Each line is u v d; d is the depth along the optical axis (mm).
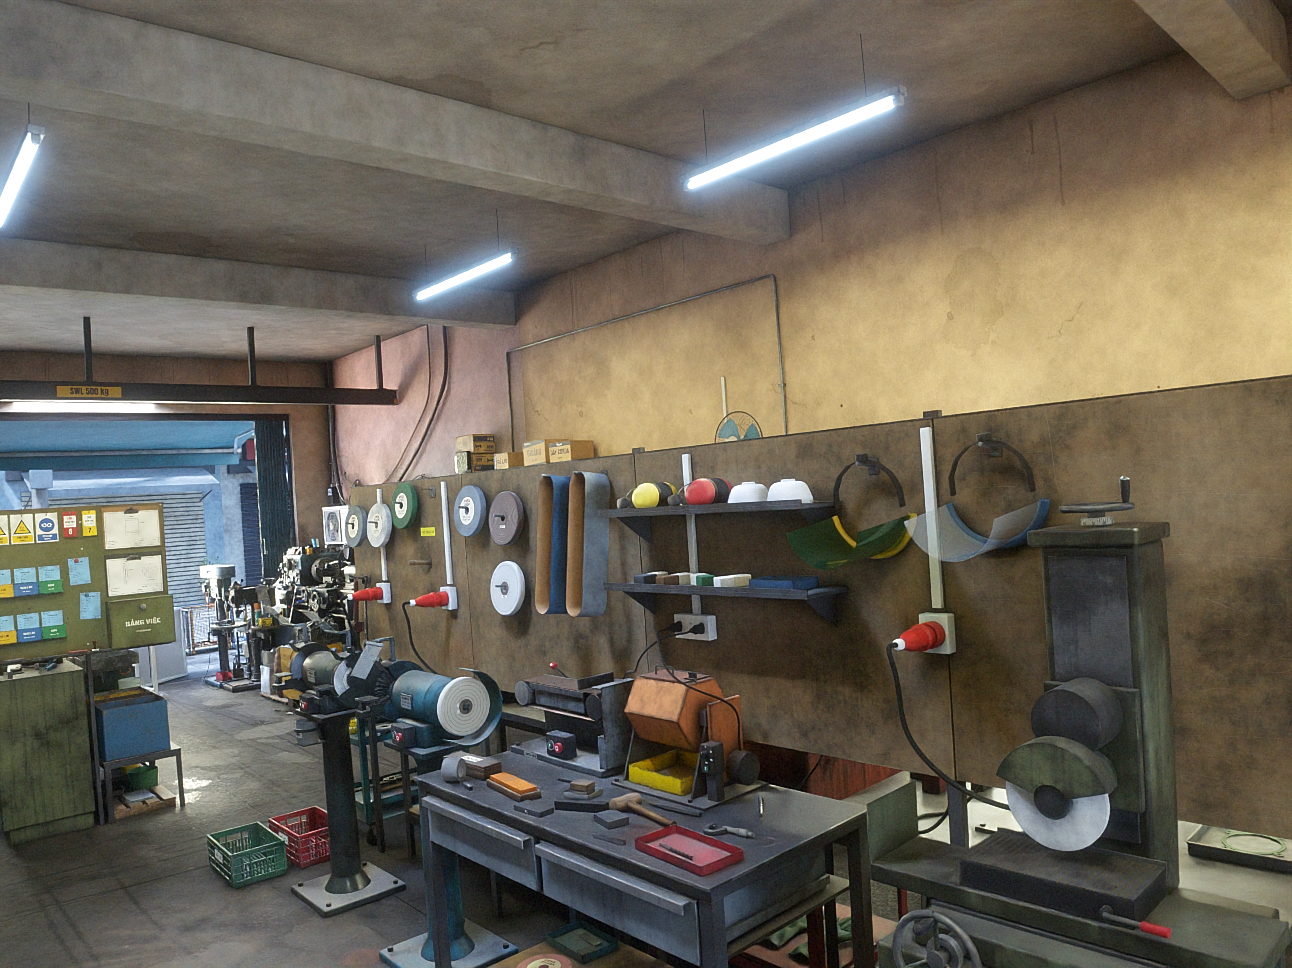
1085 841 1467
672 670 2562
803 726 2430
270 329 8614
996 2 3449
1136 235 4123
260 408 10245
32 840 4753
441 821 2709
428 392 8911
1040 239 4461
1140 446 1773
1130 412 1785
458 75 3798
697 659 2716
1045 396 4481
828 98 4280
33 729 4790
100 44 3045
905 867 1659
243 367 10139
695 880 1914
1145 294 4107
